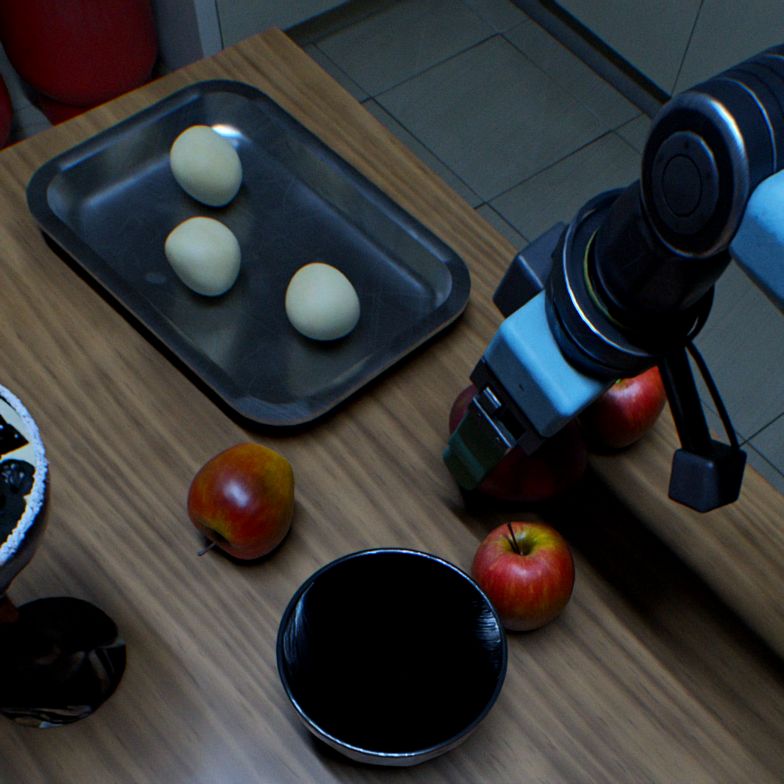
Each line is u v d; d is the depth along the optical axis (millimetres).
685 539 513
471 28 1906
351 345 539
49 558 475
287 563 486
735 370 1645
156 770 441
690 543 512
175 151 533
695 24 1625
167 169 575
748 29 1551
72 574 473
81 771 437
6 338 521
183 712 452
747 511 523
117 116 589
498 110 1828
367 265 562
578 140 1817
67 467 495
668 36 1675
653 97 1818
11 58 1577
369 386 531
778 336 1682
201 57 1656
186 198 568
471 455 427
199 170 533
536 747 462
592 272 317
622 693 476
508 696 470
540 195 1755
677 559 508
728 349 1661
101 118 587
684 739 470
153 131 561
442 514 505
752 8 1523
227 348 530
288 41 627
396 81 1831
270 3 1666
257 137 585
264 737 451
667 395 338
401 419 525
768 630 497
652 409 483
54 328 526
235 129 587
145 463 500
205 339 531
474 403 386
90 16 1483
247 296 545
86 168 546
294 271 555
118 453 501
